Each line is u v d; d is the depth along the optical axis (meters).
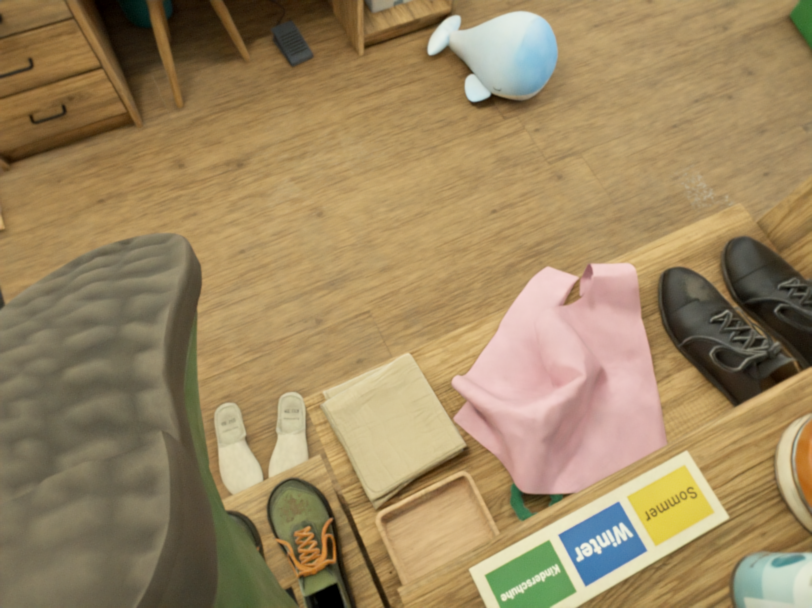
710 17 2.367
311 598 1.083
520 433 0.719
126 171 1.965
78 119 1.888
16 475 0.259
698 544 0.387
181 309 0.323
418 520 0.737
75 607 0.191
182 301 0.326
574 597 0.370
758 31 2.352
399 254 1.904
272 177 1.986
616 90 2.202
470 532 0.735
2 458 0.265
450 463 0.769
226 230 1.904
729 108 2.198
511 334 0.837
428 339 1.802
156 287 0.335
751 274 0.854
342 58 2.191
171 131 2.033
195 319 0.357
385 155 2.042
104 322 0.320
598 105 2.171
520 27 1.935
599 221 1.988
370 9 2.167
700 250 0.907
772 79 2.262
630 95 2.197
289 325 1.796
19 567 0.206
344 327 1.802
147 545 0.204
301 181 1.986
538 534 0.383
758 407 0.423
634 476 0.401
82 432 0.271
